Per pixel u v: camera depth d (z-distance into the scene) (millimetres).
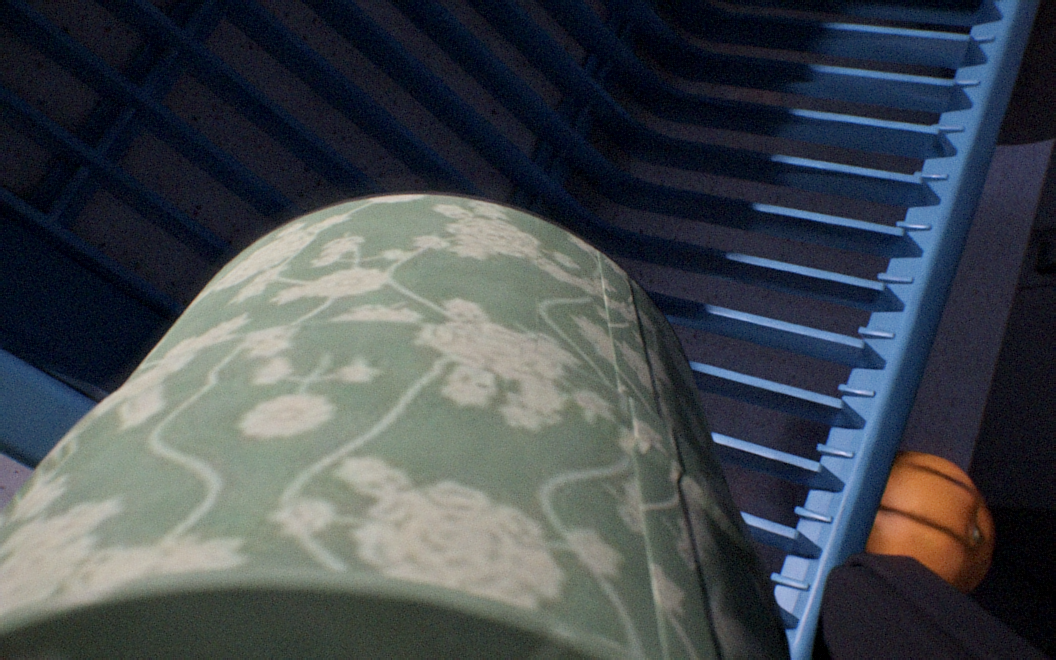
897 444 279
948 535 358
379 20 297
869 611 89
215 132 266
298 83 281
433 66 307
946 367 453
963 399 459
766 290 387
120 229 250
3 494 231
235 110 270
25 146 239
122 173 238
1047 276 1101
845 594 93
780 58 401
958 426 455
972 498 370
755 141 389
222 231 265
